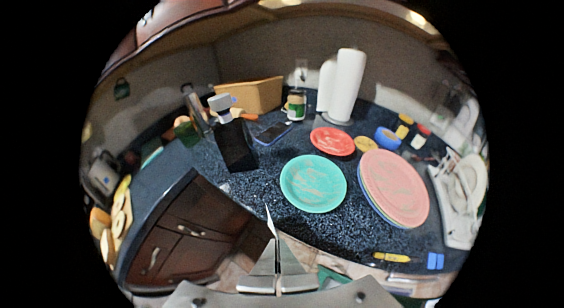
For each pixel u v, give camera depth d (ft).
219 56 1.845
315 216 0.623
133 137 1.034
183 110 1.864
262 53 1.543
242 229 2.637
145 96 0.982
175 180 0.811
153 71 0.869
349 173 0.828
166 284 0.622
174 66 1.199
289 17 0.865
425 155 0.972
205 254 1.524
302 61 1.412
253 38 1.335
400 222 0.417
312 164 0.813
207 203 1.382
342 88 1.062
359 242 0.489
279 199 0.708
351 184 0.759
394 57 0.693
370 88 1.222
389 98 1.142
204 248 1.448
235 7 0.414
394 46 0.577
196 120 1.119
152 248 0.583
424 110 0.852
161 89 1.225
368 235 0.506
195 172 0.982
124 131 0.809
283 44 1.296
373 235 0.499
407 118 0.916
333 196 0.630
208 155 1.027
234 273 2.178
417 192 0.544
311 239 0.535
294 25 0.977
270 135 1.163
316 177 0.776
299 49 1.281
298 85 1.789
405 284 1.187
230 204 1.867
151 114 1.257
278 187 0.769
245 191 0.750
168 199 0.743
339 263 2.303
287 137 1.172
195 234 1.129
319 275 1.866
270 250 0.271
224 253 2.113
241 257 2.512
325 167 0.778
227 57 1.819
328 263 2.348
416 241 0.382
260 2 0.447
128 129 0.884
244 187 0.772
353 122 1.390
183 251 1.027
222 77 2.335
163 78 1.141
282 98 2.087
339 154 0.815
